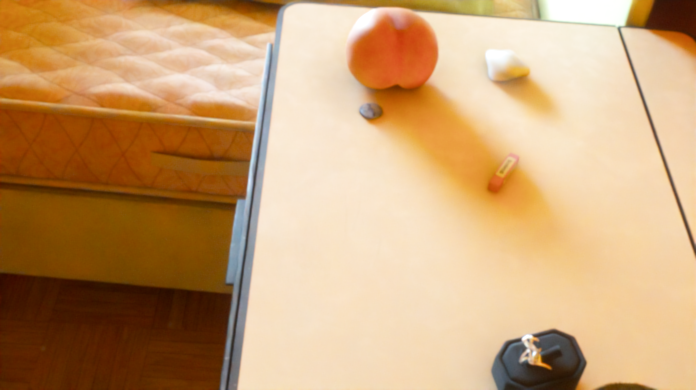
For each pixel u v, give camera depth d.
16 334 1.598
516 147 0.861
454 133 0.869
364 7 1.016
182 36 1.372
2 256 1.467
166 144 1.285
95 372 1.554
